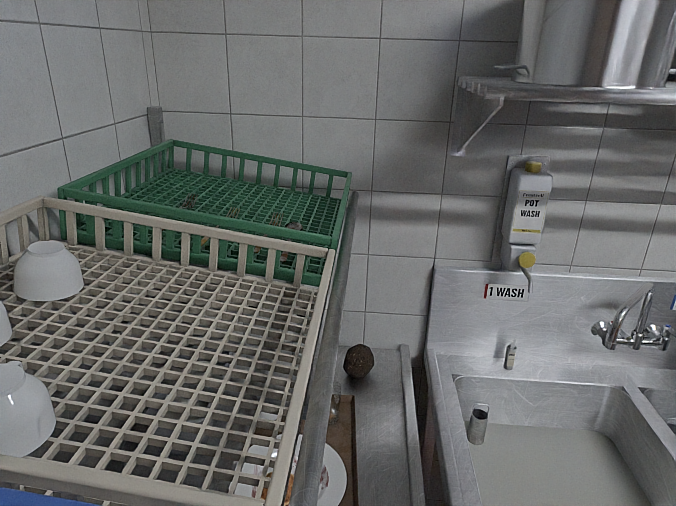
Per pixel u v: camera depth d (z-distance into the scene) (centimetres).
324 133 133.6
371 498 106.0
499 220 138.2
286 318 74.2
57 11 90.0
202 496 34.8
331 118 131.9
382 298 152.3
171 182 122.2
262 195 126.5
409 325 155.3
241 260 81.1
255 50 126.6
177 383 56.5
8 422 42.9
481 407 149.1
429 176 136.0
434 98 127.8
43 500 27.9
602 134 128.2
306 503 42.1
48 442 46.6
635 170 131.1
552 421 149.0
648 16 85.3
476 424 139.9
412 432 121.2
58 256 67.6
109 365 58.2
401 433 124.1
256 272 88.0
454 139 131.1
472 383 146.1
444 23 120.8
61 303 67.2
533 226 129.1
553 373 147.4
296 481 44.5
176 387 55.9
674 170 130.4
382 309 153.8
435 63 124.5
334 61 126.1
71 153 96.3
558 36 91.3
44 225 81.4
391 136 132.5
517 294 144.8
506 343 151.8
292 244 79.2
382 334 157.4
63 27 92.0
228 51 127.2
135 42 119.3
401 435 123.4
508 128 129.4
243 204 117.3
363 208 141.2
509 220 130.4
